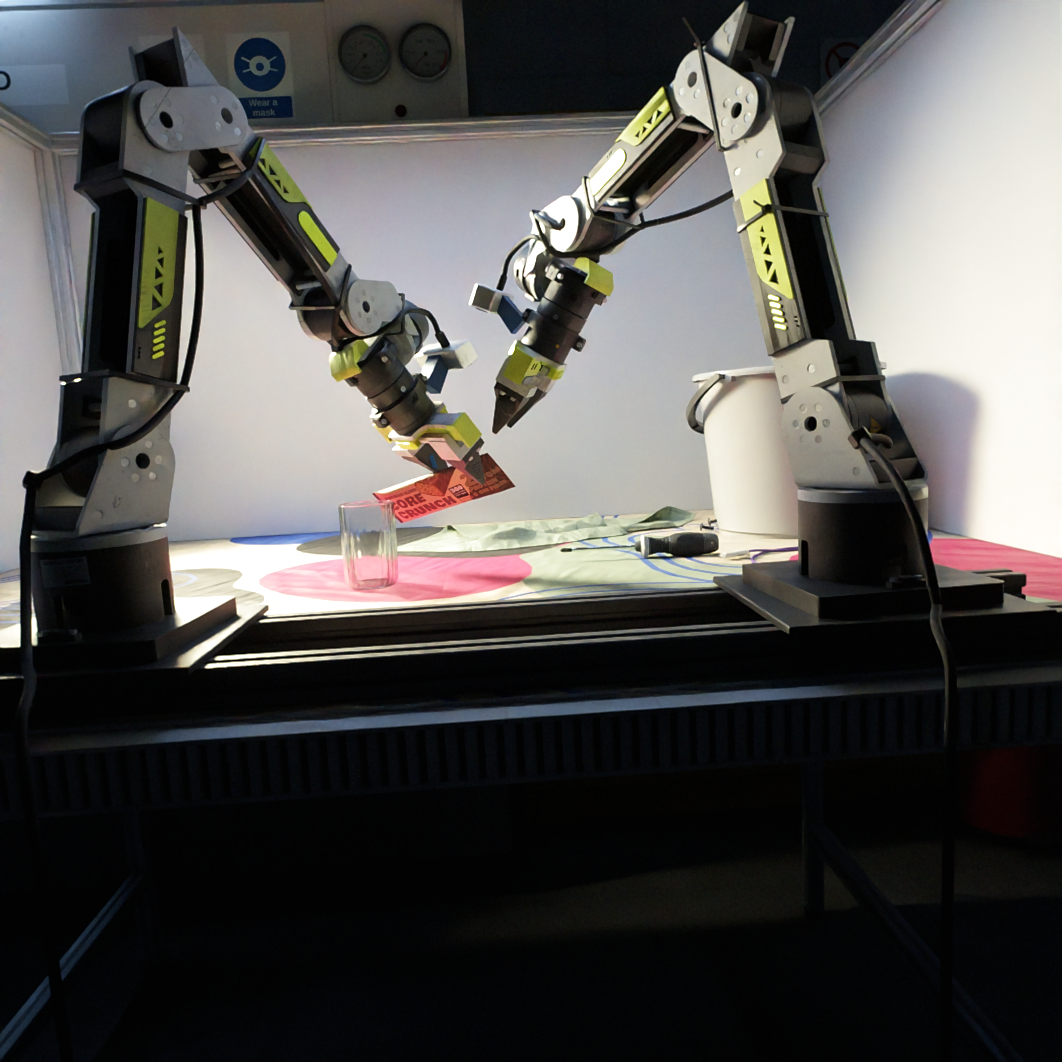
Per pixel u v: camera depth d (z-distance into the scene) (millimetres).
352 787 502
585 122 1424
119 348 629
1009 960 1482
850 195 1345
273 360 1474
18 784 493
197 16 1476
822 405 597
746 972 1489
